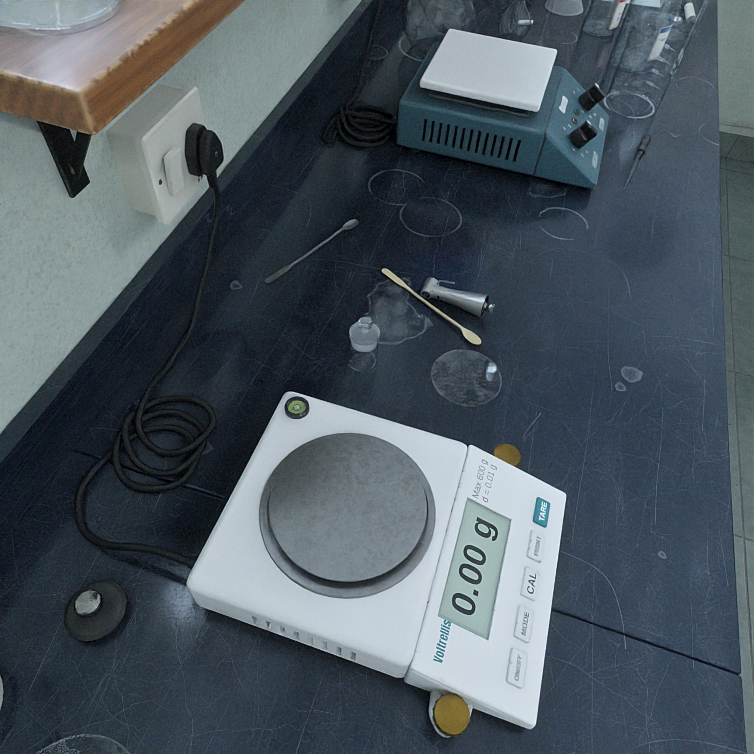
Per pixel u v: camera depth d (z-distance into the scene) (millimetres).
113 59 296
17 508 518
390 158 885
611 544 544
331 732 444
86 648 469
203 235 691
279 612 433
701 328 712
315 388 629
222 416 602
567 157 822
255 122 783
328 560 444
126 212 578
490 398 633
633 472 590
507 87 815
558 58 1097
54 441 539
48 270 501
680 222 830
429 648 428
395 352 664
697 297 743
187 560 478
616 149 930
